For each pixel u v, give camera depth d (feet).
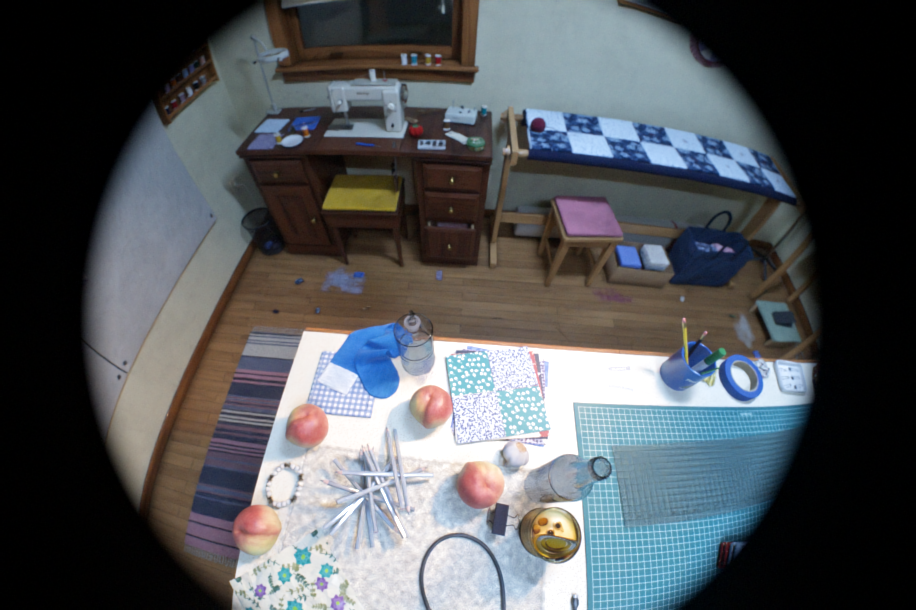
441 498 1.870
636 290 6.513
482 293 6.369
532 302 6.280
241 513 1.600
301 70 4.907
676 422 2.133
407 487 1.898
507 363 2.338
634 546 1.725
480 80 5.091
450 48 4.856
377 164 6.595
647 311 6.237
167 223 4.345
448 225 6.375
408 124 5.073
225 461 4.534
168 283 4.491
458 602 1.578
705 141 5.034
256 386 5.203
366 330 2.430
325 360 2.332
